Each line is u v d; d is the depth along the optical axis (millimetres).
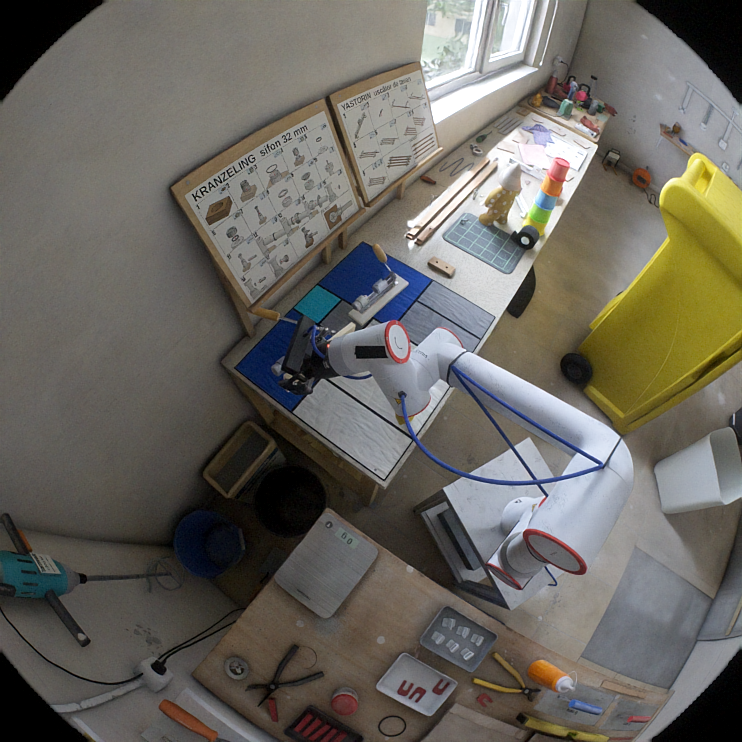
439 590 809
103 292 601
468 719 632
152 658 585
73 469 736
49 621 437
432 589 810
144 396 868
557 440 517
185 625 920
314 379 758
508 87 1695
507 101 1827
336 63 710
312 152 792
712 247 886
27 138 286
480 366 666
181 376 966
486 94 1423
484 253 1306
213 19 399
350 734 630
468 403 1890
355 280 1225
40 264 443
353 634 757
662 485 1642
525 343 2064
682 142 2246
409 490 1690
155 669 556
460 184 1466
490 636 752
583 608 1428
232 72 526
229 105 580
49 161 352
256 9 442
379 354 635
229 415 1332
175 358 904
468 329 1156
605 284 2319
